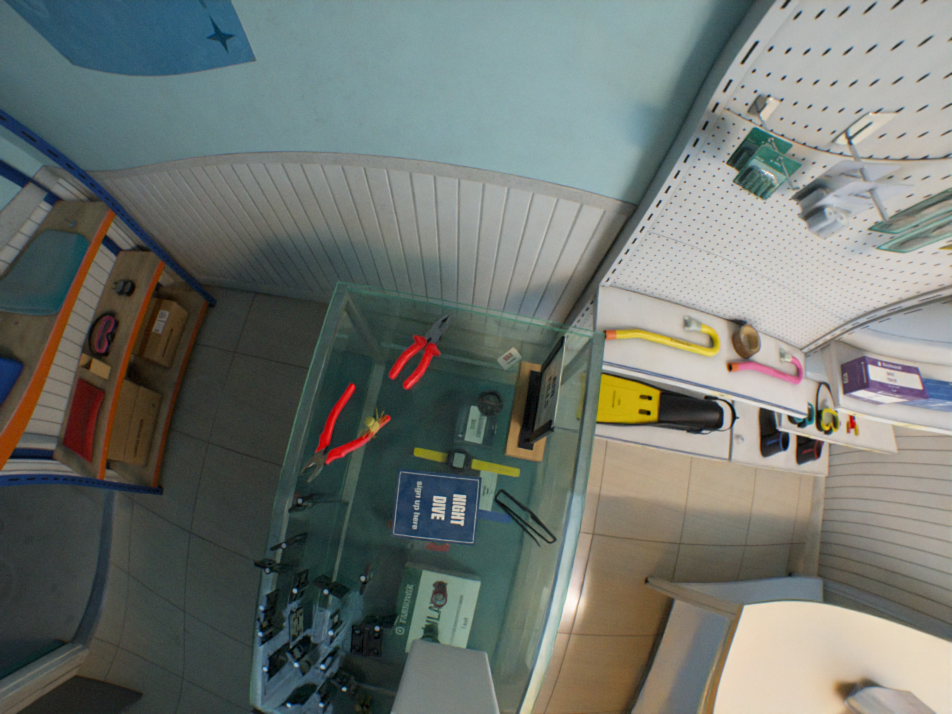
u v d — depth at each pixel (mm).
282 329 1834
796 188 363
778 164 407
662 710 1141
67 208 991
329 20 505
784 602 794
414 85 666
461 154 840
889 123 407
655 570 1547
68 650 1321
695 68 448
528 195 926
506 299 1484
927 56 360
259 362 1792
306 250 1411
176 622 1435
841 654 752
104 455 1176
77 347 1246
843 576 1260
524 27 489
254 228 1303
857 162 395
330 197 1079
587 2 406
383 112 749
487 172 872
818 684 733
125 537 1538
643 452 1687
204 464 1662
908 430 1160
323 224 1225
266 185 1053
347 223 1198
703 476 1653
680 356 1072
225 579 1524
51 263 905
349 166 939
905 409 854
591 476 1662
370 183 994
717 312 1090
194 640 1417
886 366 790
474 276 1373
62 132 805
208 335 1828
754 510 1597
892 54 358
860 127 411
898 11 335
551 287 1326
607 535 1596
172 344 1661
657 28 410
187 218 1270
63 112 740
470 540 707
